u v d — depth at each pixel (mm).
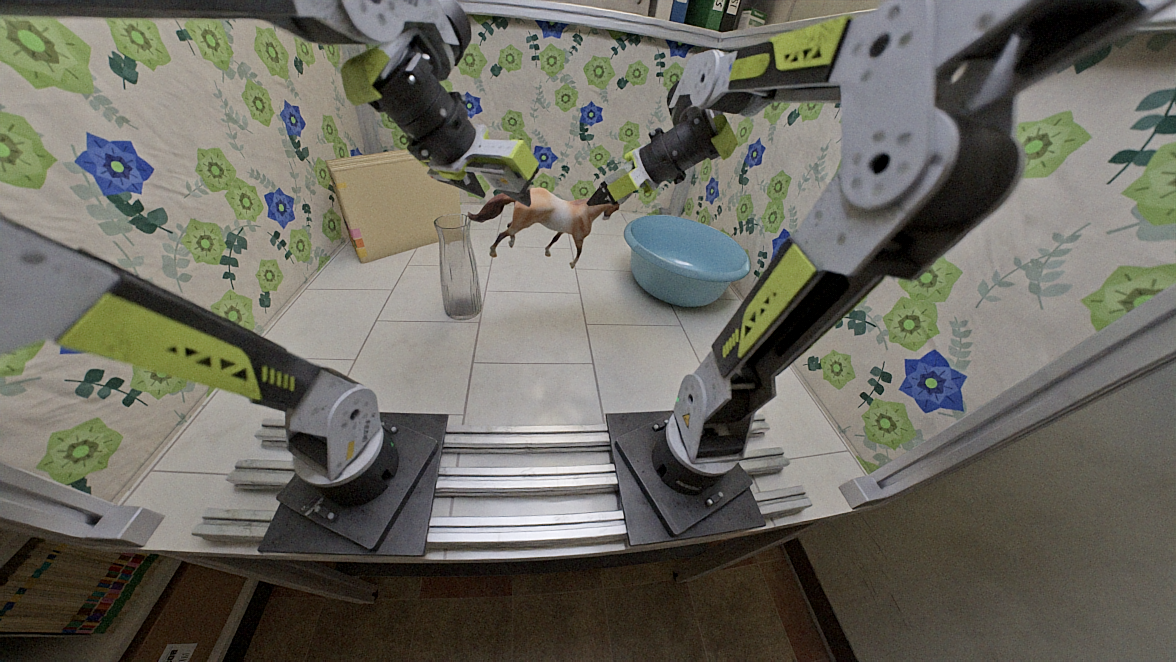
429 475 372
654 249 891
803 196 599
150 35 328
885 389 437
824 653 832
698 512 354
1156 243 202
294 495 316
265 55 507
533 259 858
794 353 259
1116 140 219
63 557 411
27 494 227
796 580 990
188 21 369
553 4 722
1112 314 225
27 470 242
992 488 534
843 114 154
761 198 728
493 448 436
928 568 628
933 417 369
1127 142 214
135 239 336
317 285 690
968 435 312
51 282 98
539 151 1015
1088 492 412
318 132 685
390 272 755
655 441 426
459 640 813
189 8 106
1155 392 356
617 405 529
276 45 528
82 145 278
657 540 340
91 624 433
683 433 348
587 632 860
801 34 176
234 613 698
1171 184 194
